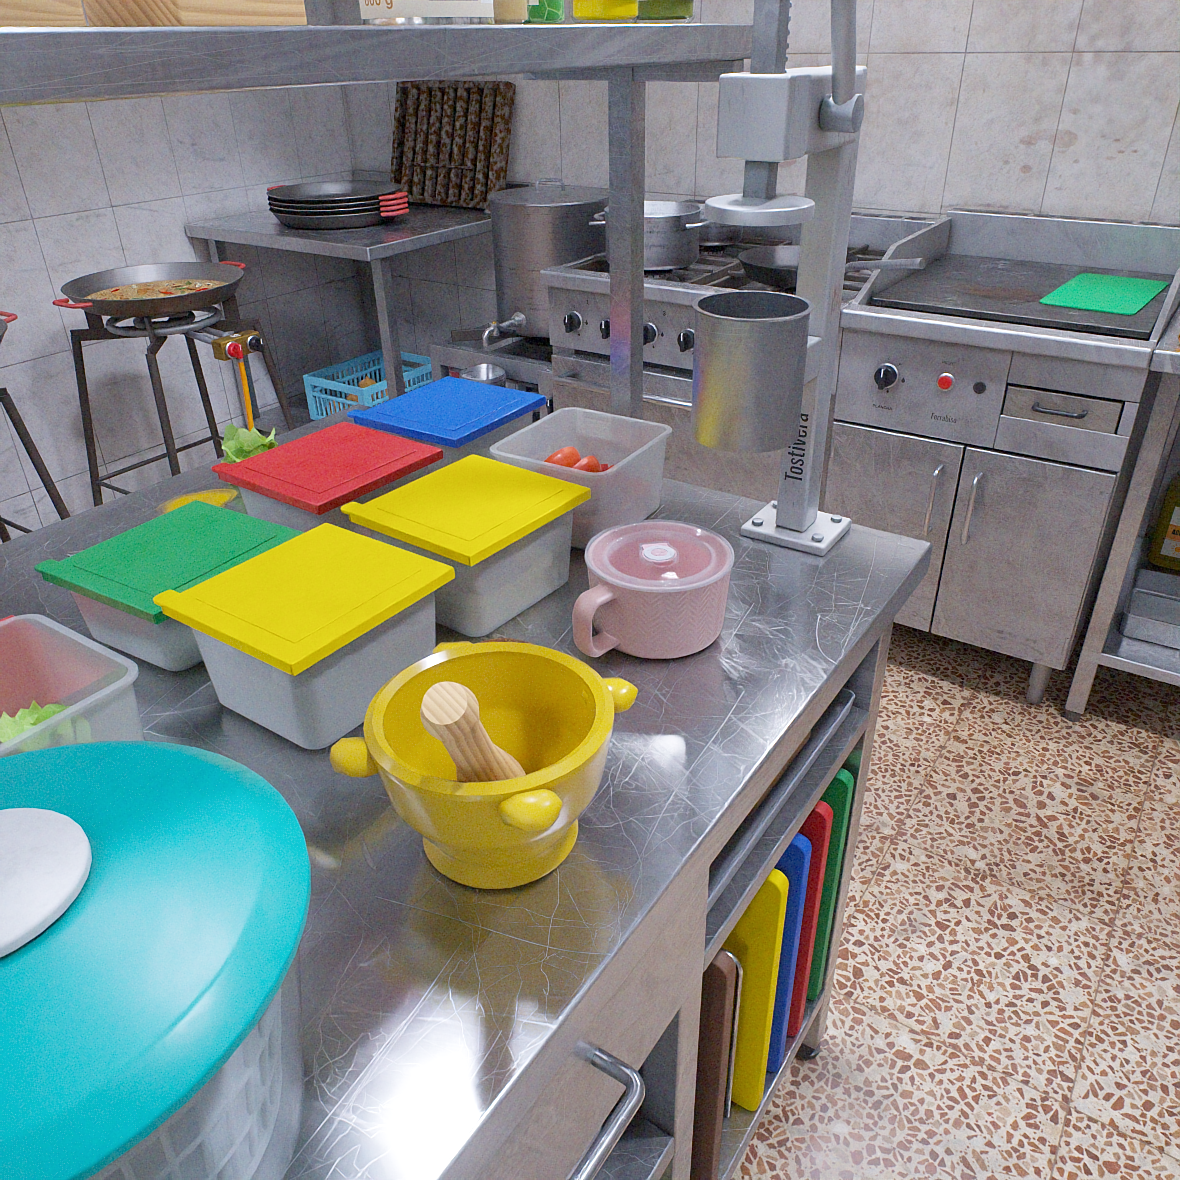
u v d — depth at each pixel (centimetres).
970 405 200.6
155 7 58.9
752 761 74.9
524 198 275.6
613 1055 65.7
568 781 58.1
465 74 62.9
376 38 56.2
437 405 116.8
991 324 191.2
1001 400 196.7
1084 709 218.9
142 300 241.5
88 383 301.0
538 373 276.2
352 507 92.3
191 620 75.2
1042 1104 143.3
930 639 252.7
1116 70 223.4
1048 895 177.7
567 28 70.0
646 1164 90.5
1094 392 186.4
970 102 242.5
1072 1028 154.1
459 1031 55.0
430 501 92.7
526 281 282.1
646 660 87.2
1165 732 218.0
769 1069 129.0
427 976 58.3
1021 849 187.7
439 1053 53.8
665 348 235.6
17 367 282.1
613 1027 64.2
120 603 82.4
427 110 328.4
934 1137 139.3
